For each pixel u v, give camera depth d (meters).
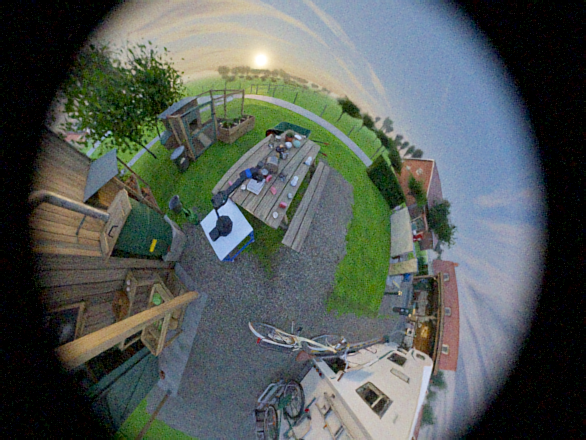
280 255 1.773
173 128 0.803
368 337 1.621
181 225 1.324
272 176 1.247
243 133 2.273
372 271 2.273
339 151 3.368
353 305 1.847
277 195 1.194
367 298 2.008
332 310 1.704
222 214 1.040
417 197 4.791
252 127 2.416
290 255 1.818
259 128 2.566
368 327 1.741
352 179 3.013
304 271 1.803
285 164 1.357
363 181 3.295
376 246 2.573
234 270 1.496
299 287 1.701
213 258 1.432
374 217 2.911
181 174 1.515
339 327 1.601
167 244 0.760
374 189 3.531
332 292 1.820
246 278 1.518
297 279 1.733
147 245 0.389
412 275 4.062
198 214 1.513
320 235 2.074
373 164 3.243
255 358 0.986
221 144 2.048
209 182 1.725
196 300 1.068
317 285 1.789
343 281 1.949
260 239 1.755
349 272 2.047
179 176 1.485
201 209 1.555
